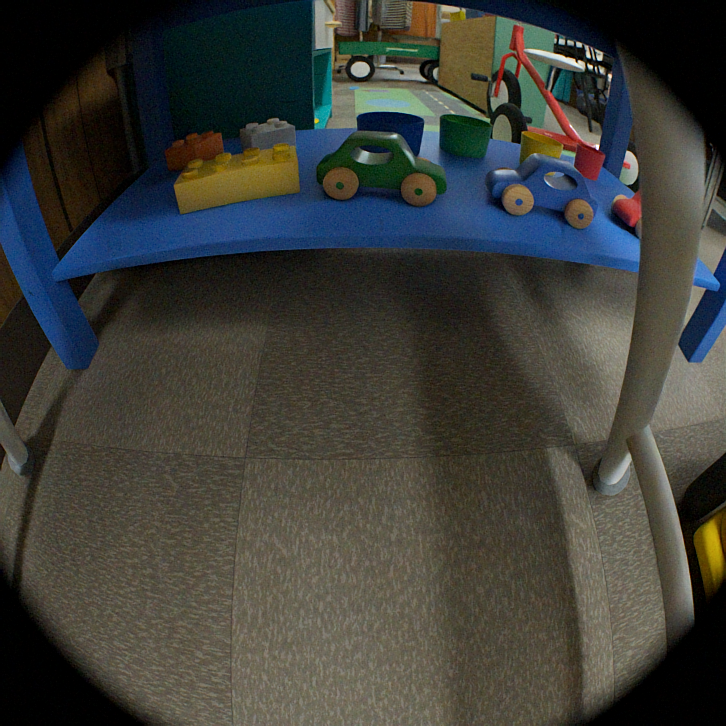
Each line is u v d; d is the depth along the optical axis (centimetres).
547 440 33.0
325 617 23.3
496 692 18.5
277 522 28.1
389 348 40.2
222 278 48.2
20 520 24.0
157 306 44.8
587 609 22.1
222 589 24.1
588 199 31.5
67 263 29.7
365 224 30.9
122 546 25.1
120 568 23.7
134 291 47.2
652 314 11.5
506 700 17.9
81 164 40.4
